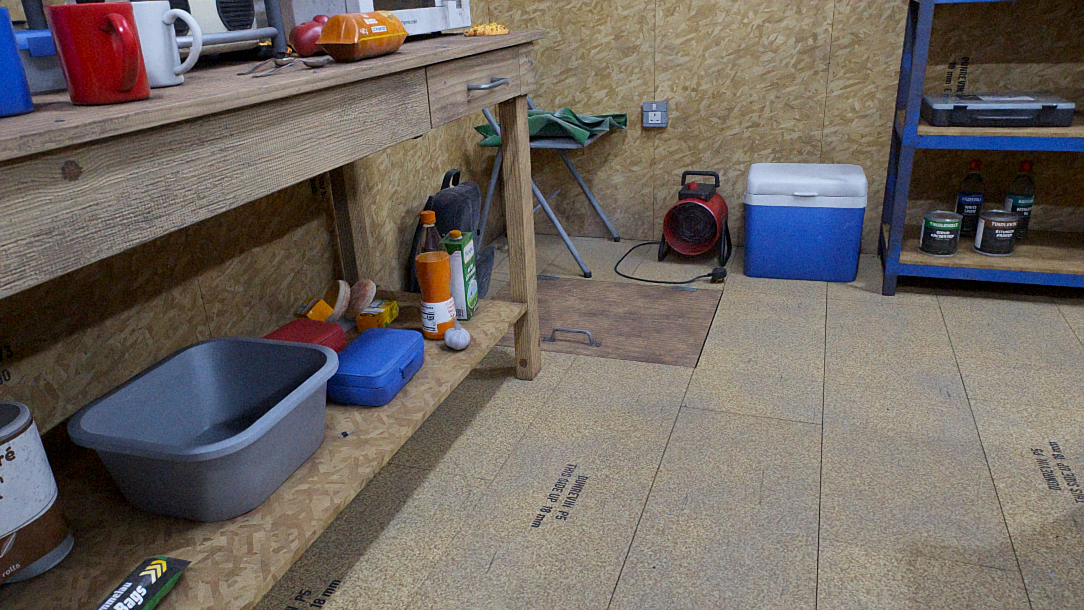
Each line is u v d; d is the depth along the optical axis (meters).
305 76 0.970
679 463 1.622
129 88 0.780
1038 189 2.511
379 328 1.615
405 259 2.461
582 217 3.079
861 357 2.029
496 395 1.930
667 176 2.902
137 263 1.483
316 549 1.423
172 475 1.115
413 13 1.510
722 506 1.484
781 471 1.580
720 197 2.769
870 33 2.502
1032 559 1.313
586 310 2.406
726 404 1.837
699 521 1.446
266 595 1.319
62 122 0.677
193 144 0.818
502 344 2.204
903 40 2.478
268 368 1.399
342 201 1.974
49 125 0.663
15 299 1.261
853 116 2.611
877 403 1.810
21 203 0.646
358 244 2.033
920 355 2.024
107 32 0.761
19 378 1.279
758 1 2.575
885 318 2.248
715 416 1.790
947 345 2.070
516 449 1.700
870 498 1.485
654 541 1.400
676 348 2.128
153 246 1.516
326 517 1.158
